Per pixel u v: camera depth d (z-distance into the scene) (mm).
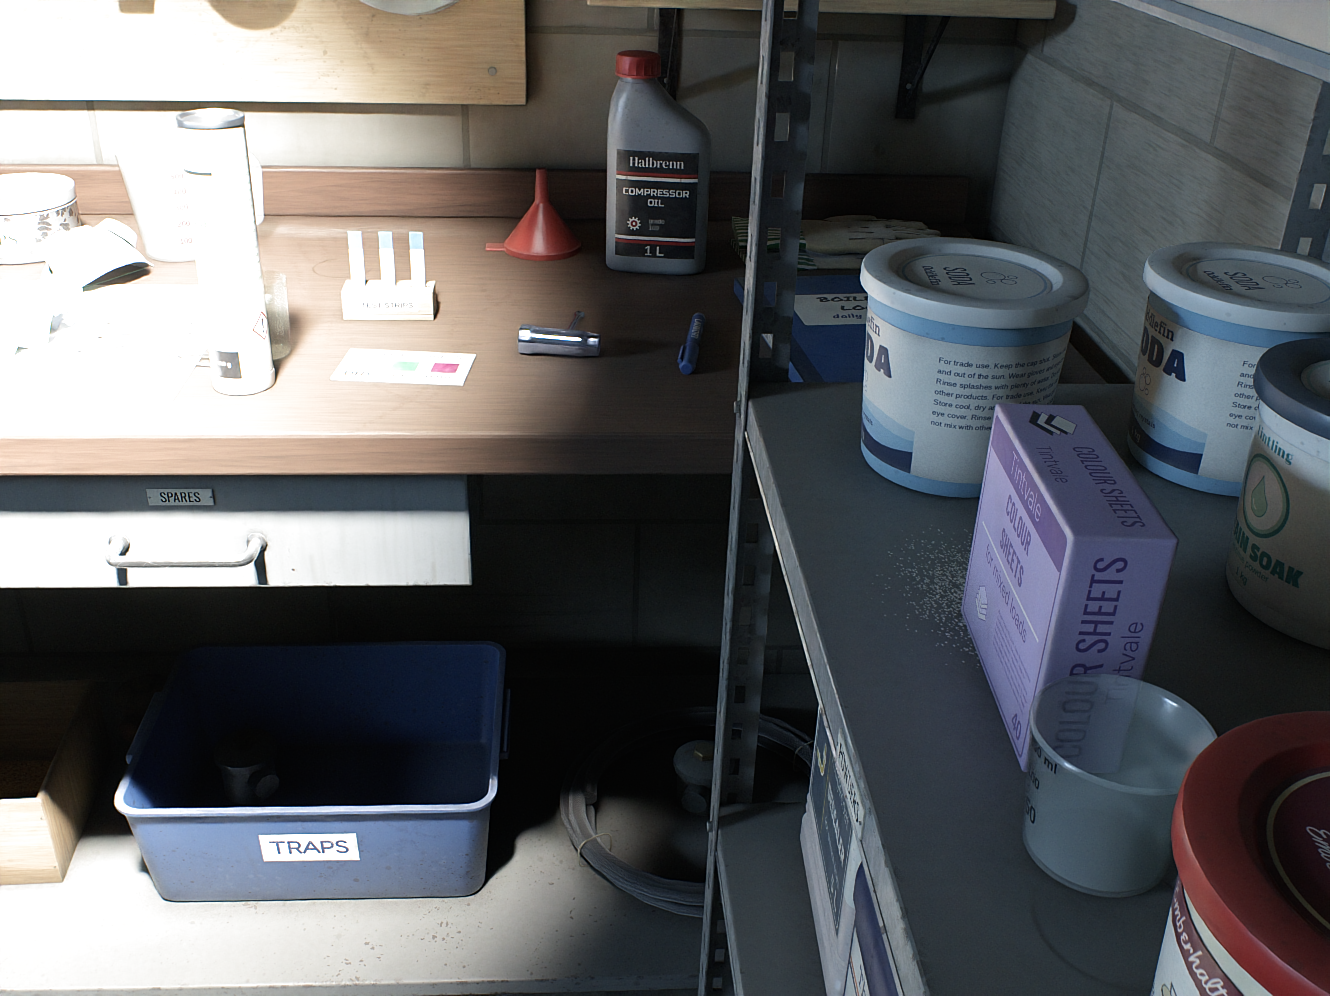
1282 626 659
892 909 500
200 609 1883
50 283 1261
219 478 1102
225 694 1737
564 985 1450
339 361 1195
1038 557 545
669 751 1797
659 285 1410
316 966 1445
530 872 1586
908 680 619
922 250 807
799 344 1226
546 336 1209
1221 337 750
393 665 1736
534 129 1583
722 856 1068
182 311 1292
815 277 1402
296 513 1123
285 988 1424
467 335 1262
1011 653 581
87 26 1471
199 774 1704
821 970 964
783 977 957
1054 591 524
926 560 718
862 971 752
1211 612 680
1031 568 554
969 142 1626
